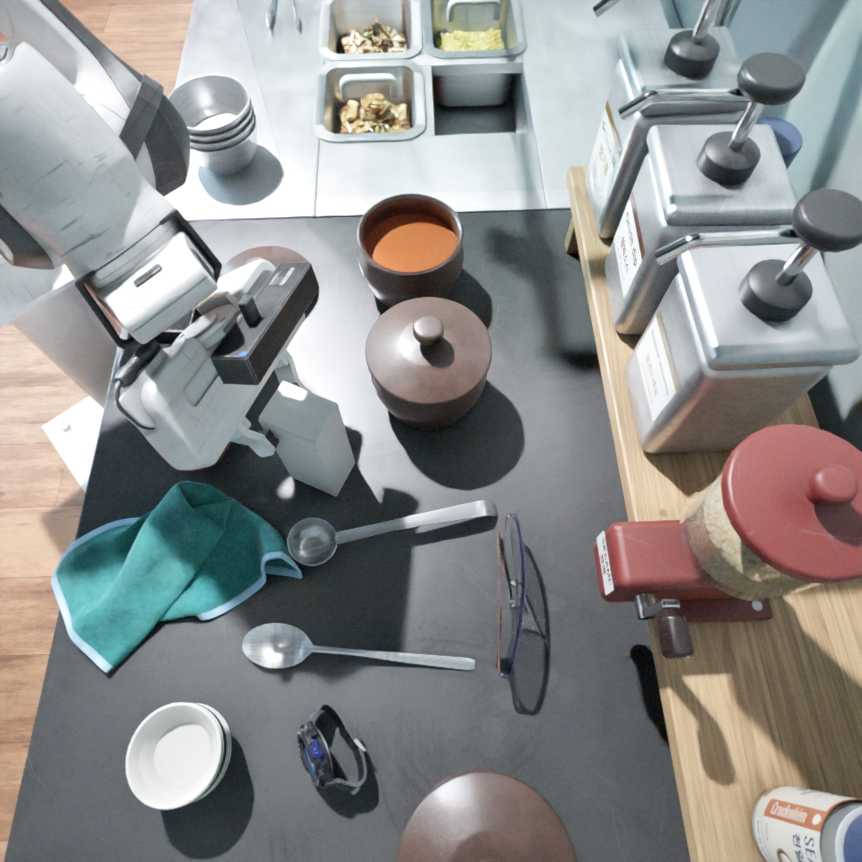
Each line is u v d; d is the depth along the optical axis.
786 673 0.461
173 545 0.581
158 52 2.341
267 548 0.569
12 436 1.635
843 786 0.429
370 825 0.502
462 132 1.008
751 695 0.455
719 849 0.414
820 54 0.578
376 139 0.849
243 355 0.409
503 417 0.664
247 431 0.493
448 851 0.411
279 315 0.446
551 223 0.784
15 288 0.903
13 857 0.494
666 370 0.469
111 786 0.515
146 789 0.474
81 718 0.538
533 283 0.743
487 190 0.810
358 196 0.808
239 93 0.788
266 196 0.809
